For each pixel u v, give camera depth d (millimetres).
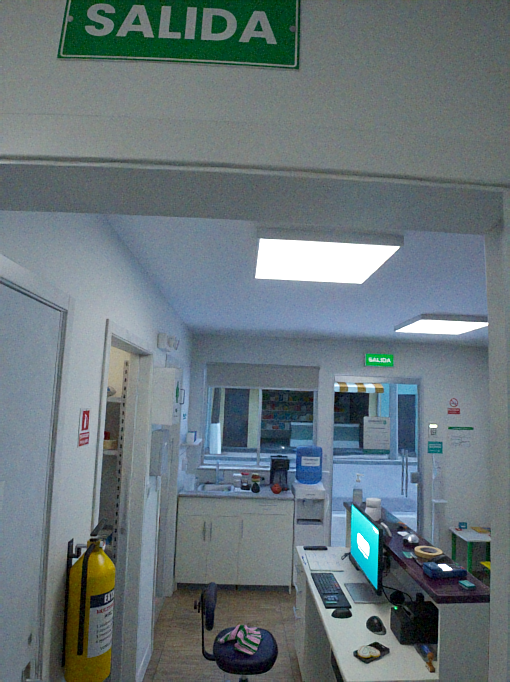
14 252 1025
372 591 2321
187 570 3930
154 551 2983
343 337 4646
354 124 483
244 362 4771
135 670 2419
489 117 493
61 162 459
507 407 534
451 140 473
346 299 2911
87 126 457
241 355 4779
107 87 476
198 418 4673
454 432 4767
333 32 498
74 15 484
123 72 480
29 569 1149
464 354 4891
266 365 4733
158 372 2771
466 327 3532
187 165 464
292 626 3361
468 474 4721
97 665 1344
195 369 4738
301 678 2697
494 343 570
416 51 500
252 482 4265
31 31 482
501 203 505
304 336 4683
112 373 3018
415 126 487
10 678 1039
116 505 2558
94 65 479
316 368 4753
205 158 458
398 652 1748
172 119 462
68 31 481
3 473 1012
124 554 2463
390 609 2137
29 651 1145
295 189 498
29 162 457
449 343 4787
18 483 1085
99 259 1639
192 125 462
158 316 2830
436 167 468
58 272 1281
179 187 503
